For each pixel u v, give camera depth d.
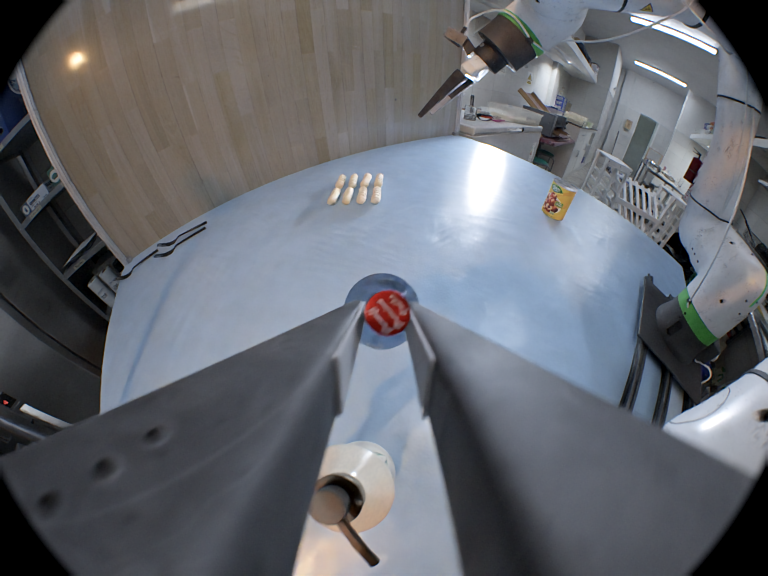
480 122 1.216
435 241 0.455
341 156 0.811
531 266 0.404
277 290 0.385
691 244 0.192
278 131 0.605
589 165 3.819
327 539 0.152
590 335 0.295
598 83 2.188
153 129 0.347
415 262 0.417
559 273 0.390
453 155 0.815
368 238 0.467
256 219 0.547
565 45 1.162
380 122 0.798
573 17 0.101
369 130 0.798
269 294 0.379
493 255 0.425
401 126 0.865
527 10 0.138
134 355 0.286
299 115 0.607
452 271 0.400
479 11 1.031
